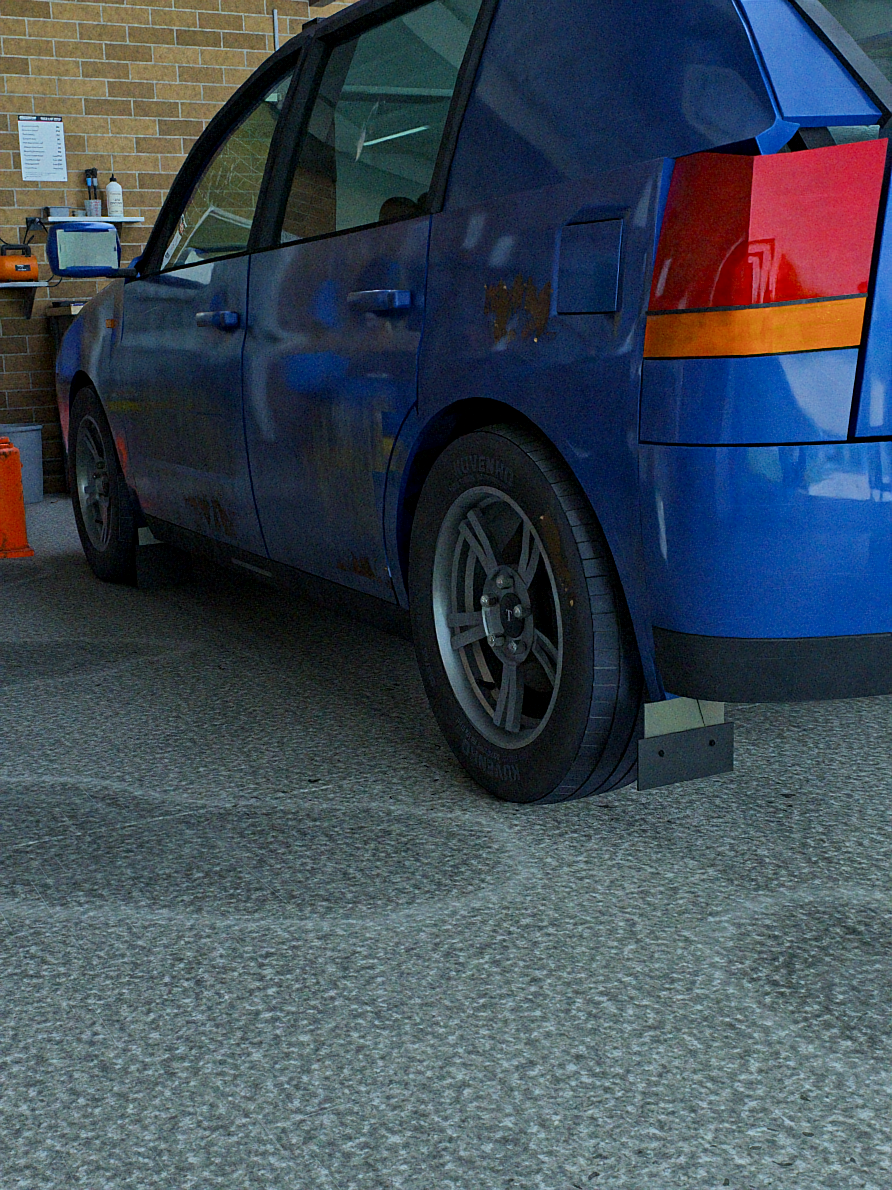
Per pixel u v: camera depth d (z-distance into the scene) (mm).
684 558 1940
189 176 3805
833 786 2461
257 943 1913
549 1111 1488
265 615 4047
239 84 7325
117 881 2142
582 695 2141
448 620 2548
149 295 3867
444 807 2419
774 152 1830
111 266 3942
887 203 1846
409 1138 1447
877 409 1873
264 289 3121
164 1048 1643
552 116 2199
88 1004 1756
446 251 2402
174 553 4335
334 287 2795
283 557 3243
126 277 3994
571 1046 1618
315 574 3097
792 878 2072
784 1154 1400
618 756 2216
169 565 4334
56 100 6925
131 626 3957
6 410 7038
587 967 1812
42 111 6903
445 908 2006
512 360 2220
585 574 2106
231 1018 1709
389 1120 1481
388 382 2579
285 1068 1591
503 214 2250
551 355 2132
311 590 3152
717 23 1926
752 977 1771
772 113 1812
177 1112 1509
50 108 6918
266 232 3170
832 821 2295
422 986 1775
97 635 3856
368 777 2590
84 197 7055
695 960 1822
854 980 1754
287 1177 1388
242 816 2407
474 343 2319
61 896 2092
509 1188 1359
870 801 2382
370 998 1748
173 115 7194
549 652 2275
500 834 2285
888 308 1856
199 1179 1390
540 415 2164
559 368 2114
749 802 2395
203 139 3688
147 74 7105
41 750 2820
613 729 2168
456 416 2535
